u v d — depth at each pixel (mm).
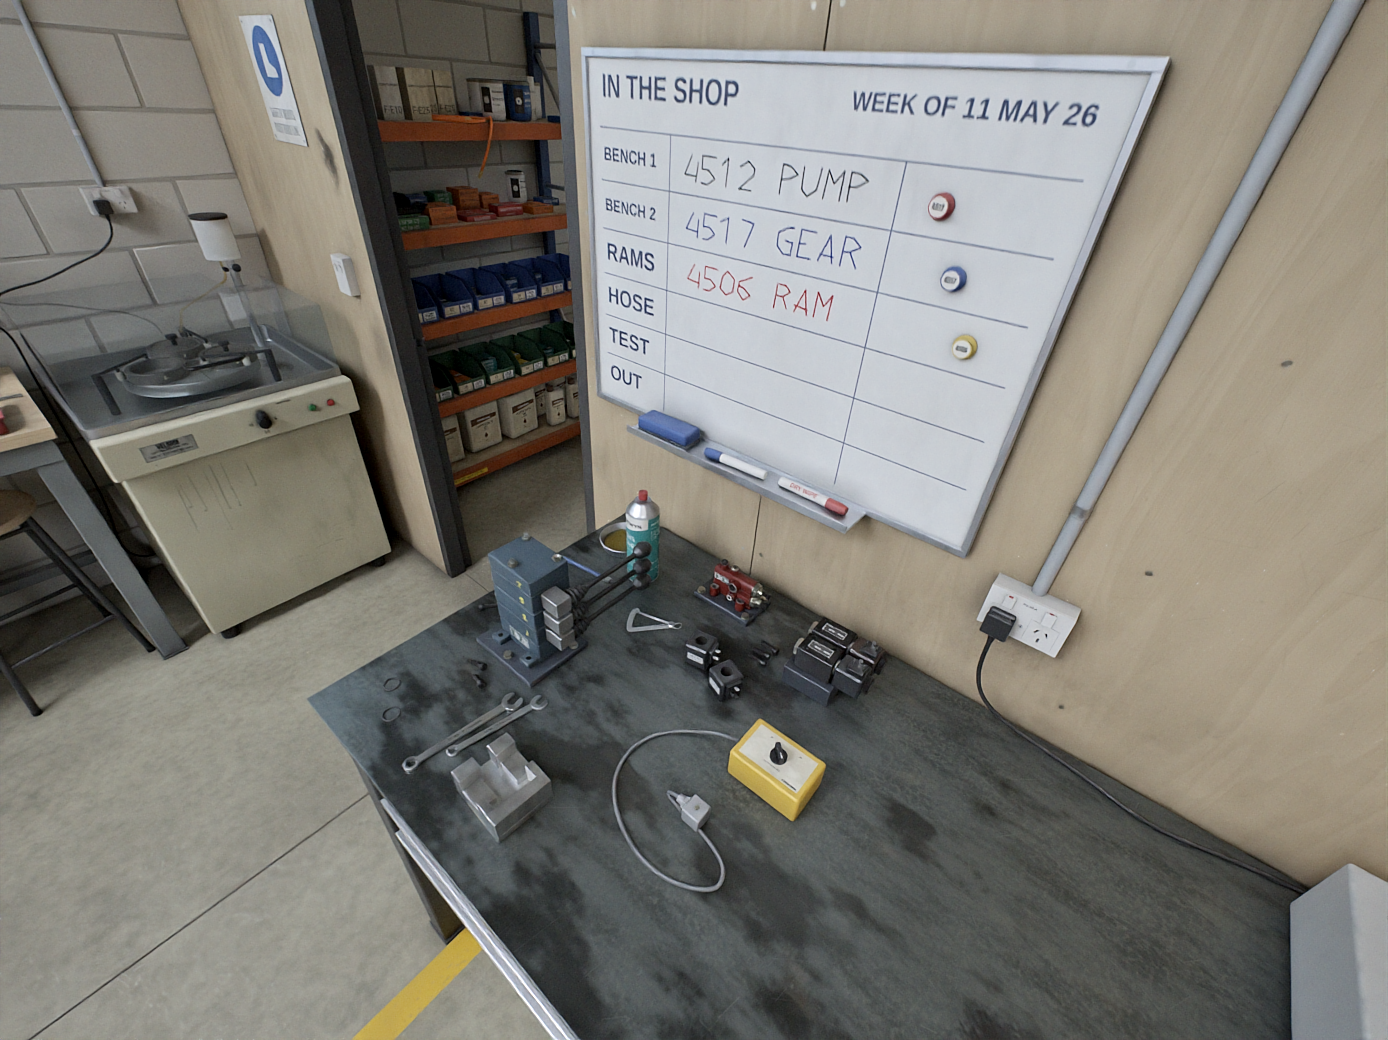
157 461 1751
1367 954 637
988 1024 671
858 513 1007
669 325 1126
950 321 801
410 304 1942
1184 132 597
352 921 1492
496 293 2725
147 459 1730
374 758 893
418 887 1316
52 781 1738
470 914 916
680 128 939
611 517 1552
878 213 803
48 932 1440
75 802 1693
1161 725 861
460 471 2965
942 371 836
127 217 2021
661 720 973
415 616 2343
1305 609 697
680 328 1112
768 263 939
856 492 1014
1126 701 880
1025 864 817
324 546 2316
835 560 1125
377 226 1758
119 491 2188
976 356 799
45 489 2138
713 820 843
